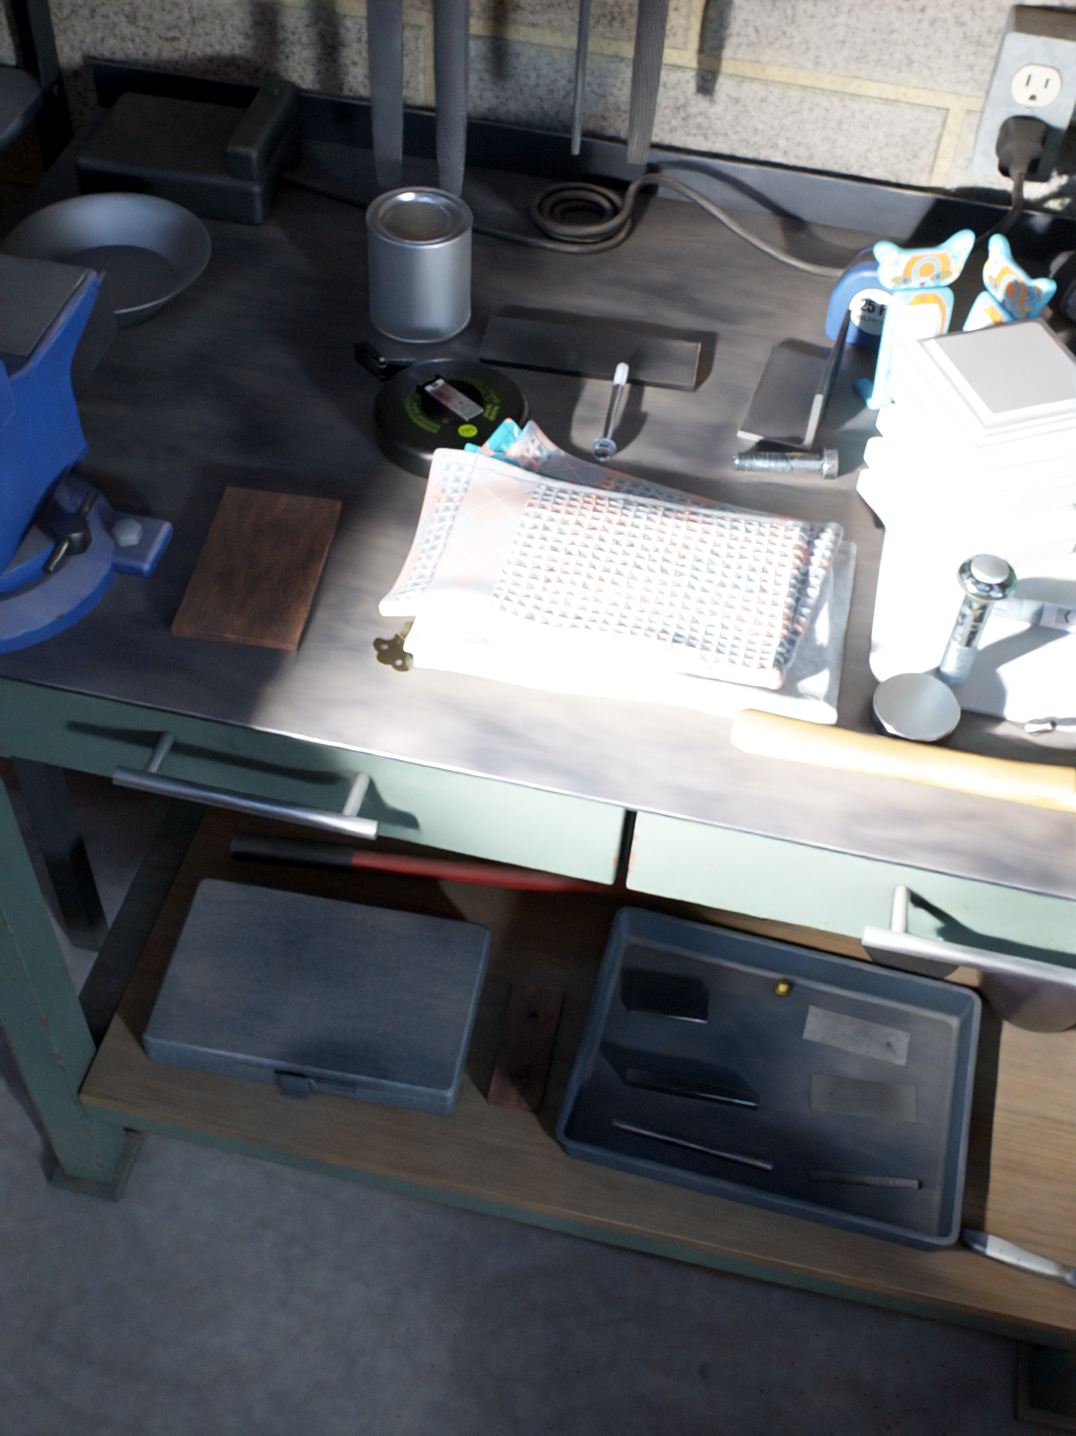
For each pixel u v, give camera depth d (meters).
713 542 0.984
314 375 1.110
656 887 1.022
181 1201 1.651
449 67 1.099
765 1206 1.436
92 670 0.927
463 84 1.110
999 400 0.918
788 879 0.984
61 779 1.627
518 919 1.637
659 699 0.925
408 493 1.036
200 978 1.524
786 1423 1.535
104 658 0.933
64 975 1.403
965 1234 1.429
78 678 0.923
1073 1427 1.531
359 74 1.269
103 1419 1.509
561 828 0.997
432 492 1.020
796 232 1.250
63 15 1.287
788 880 0.984
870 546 1.023
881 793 0.894
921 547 0.982
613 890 1.639
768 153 1.241
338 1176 1.502
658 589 0.955
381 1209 1.656
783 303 1.188
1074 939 0.964
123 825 1.954
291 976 1.530
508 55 1.228
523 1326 1.584
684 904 1.658
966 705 0.935
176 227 1.166
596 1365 1.563
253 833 1.691
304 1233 1.635
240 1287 1.597
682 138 1.248
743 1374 1.563
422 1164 1.462
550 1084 1.519
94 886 1.780
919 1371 1.572
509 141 1.266
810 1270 1.418
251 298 1.164
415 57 1.247
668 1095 1.513
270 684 0.926
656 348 1.136
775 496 1.050
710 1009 1.575
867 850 0.869
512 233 1.218
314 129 1.297
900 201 1.229
